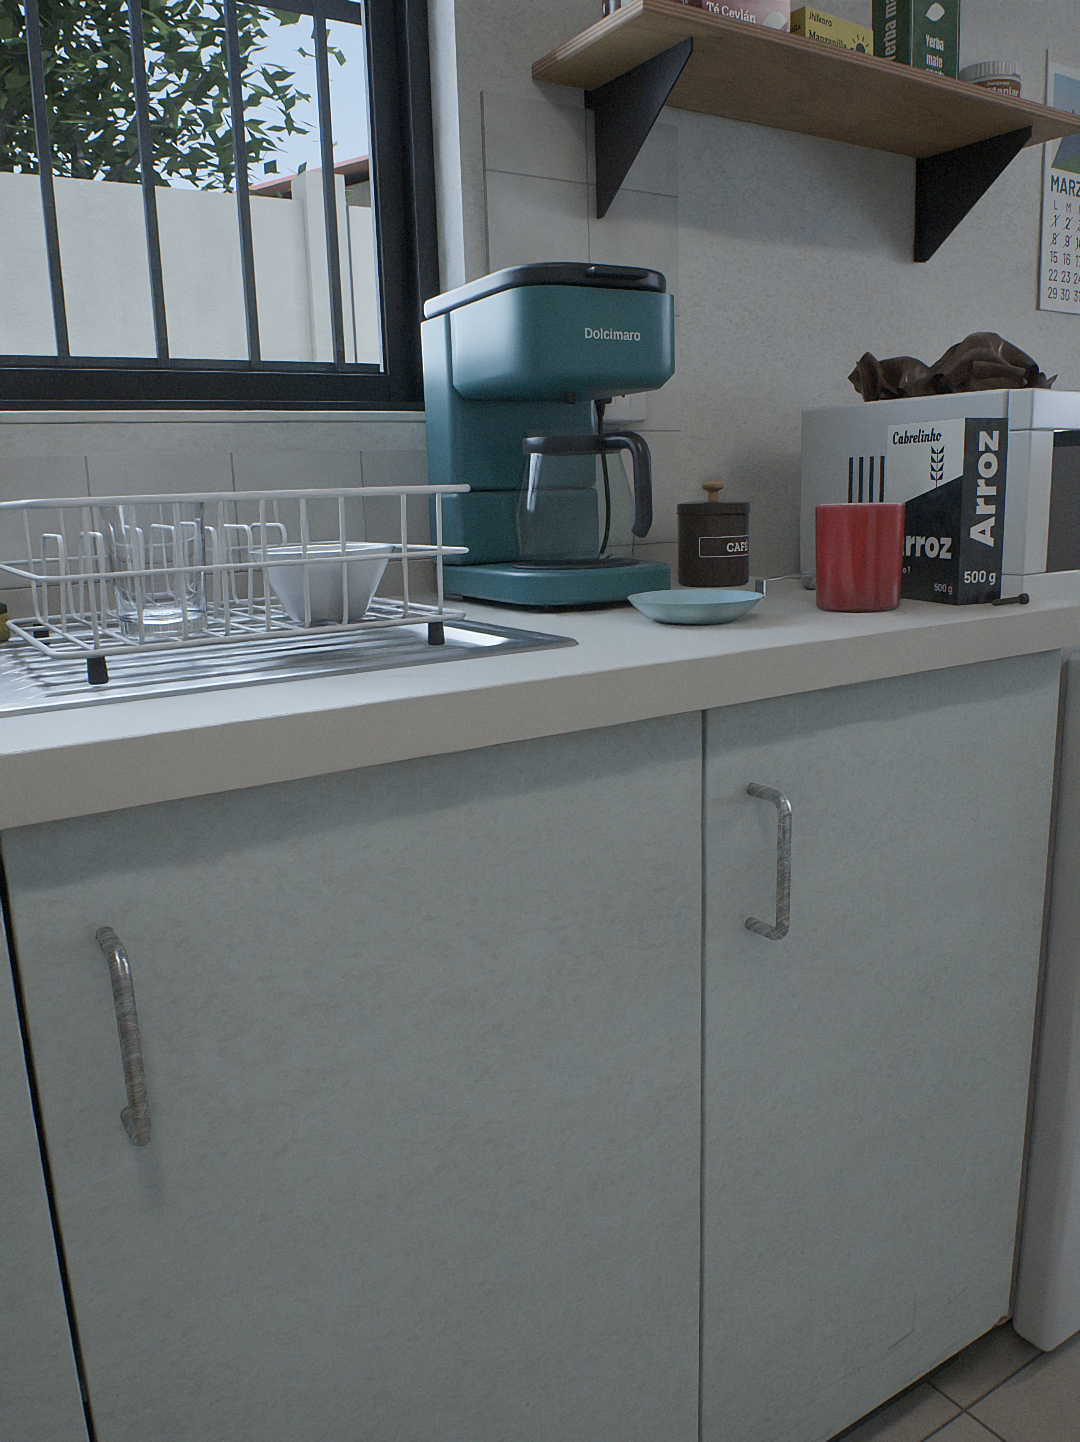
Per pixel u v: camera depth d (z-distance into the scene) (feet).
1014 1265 4.070
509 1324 2.606
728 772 2.691
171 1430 2.169
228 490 3.832
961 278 5.702
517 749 2.350
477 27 4.061
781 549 5.318
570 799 2.447
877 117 4.749
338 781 2.139
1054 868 3.676
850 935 3.043
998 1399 3.932
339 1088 2.251
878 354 5.461
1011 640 3.087
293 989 2.159
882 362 4.794
